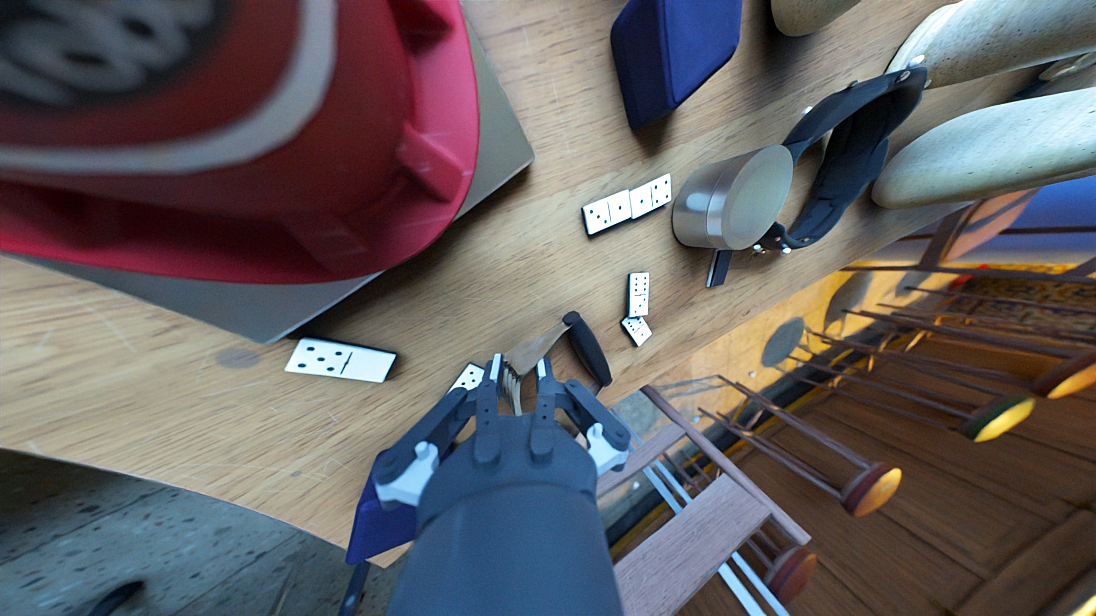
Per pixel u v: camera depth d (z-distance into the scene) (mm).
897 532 1770
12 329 131
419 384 202
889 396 2383
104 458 154
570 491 88
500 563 66
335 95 73
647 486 2122
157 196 79
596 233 221
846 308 2397
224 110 55
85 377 141
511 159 159
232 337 150
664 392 1726
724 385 2059
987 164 317
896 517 1811
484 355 217
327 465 196
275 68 56
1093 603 1569
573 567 69
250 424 169
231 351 153
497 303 205
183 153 61
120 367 143
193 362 150
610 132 194
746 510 471
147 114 50
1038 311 2992
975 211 1270
